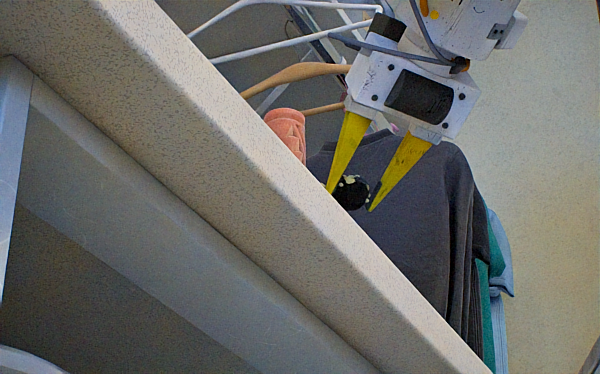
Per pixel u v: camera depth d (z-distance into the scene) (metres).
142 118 0.624
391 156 1.953
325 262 0.785
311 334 0.857
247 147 0.665
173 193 0.700
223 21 1.986
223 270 0.755
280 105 2.222
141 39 0.571
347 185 1.174
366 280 0.814
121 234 0.709
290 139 0.834
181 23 1.993
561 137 2.276
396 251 1.869
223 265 0.748
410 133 1.162
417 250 1.848
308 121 2.272
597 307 2.100
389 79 1.105
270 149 0.695
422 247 1.845
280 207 0.714
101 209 0.680
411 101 1.099
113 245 0.723
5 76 0.566
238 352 0.891
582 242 2.165
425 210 1.871
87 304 0.858
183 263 0.746
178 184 0.689
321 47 1.916
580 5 2.388
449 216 1.886
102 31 0.554
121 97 0.605
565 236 2.184
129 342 0.927
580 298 2.120
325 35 1.598
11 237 0.758
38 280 0.820
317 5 1.626
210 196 0.703
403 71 1.098
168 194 0.693
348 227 0.796
